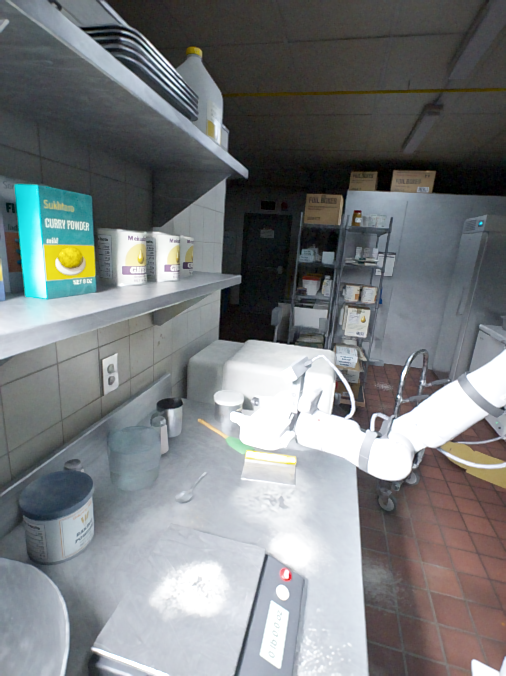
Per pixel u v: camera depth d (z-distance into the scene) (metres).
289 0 1.777
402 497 2.304
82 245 0.611
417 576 1.744
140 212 1.108
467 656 1.408
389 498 2.128
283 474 1.000
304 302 4.720
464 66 2.111
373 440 0.601
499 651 1.435
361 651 0.575
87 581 0.657
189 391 1.568
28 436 0.796
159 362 1.366
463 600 1.640
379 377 4.498
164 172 1.132
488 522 2.140
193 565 0.620
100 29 0.607
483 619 1.559
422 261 4.642
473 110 2.919
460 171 4.980
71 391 0.912
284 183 6.968
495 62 2.193
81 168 0.844
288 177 6.303
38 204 0.521
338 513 0.873
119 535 0.762
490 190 5.911
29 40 0.397
